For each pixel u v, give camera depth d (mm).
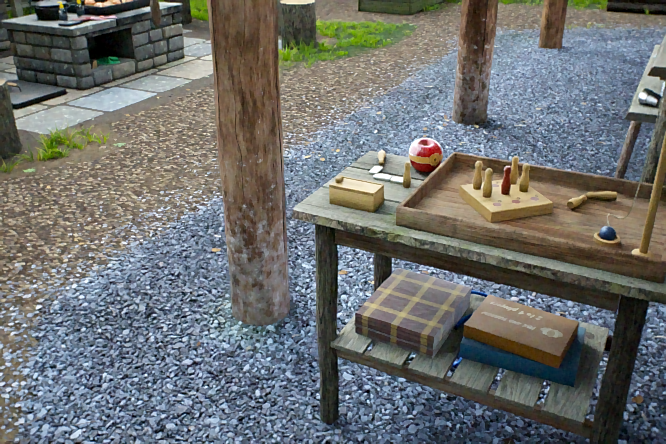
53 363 2321
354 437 1995
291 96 5216
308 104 5020
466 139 4299
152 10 2259
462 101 4509
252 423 2051
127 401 2152
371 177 1915
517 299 2638
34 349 2400
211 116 4784
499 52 6480
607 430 1582
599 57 6236
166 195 3571
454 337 1919
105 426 2049
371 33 7379
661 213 1655
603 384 1556
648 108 3383
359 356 1891
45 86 5391
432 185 1805
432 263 1649
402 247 1672
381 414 2079
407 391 2182
